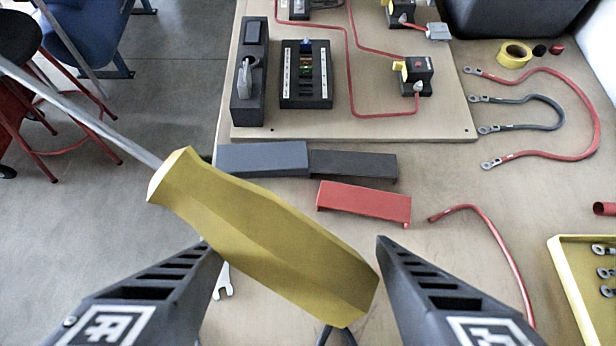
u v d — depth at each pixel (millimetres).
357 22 665
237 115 512
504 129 541
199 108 1741
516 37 651
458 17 639
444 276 113
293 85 551
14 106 1494
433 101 562
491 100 570
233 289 424
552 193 490
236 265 130
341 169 485
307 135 528
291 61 579
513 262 434
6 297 1281
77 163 1576
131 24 2075
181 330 96
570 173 506
